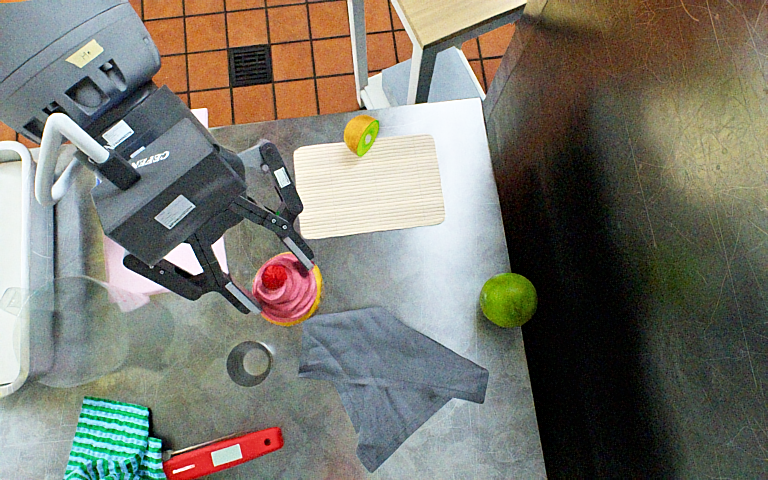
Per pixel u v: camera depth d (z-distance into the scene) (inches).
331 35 66.65
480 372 23.78
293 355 24.24
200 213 9.47
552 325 29.08
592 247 22.60
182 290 13.41
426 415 23.61
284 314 15.30
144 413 23.38
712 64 13.76
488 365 24.14
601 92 20.08
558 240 26.57
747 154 12.91
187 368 24.13
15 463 23.34
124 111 10.78
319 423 23.65
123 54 10.15
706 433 15.99
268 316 15.43
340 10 67.34
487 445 23.46
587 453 26.11
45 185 8.95
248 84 65.40
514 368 24.11
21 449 23.45
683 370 16.82
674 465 18.06
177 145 9.41
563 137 24.32
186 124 9.78
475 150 26.19
